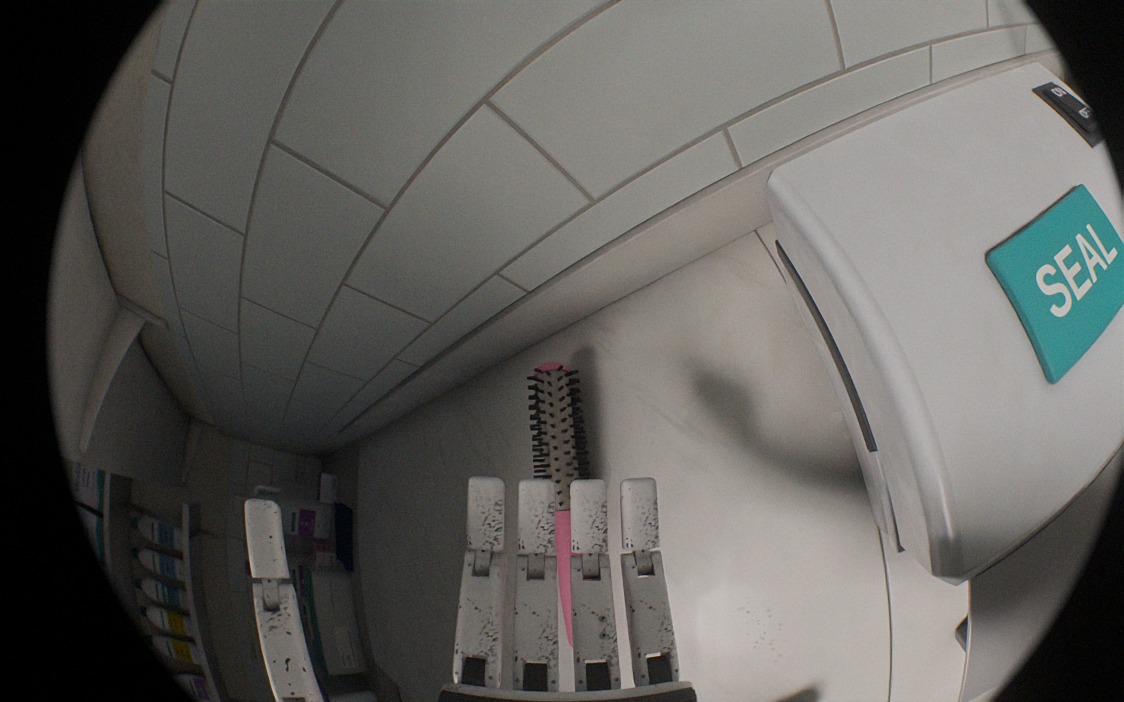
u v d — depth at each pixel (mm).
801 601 124
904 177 71
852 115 146
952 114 56
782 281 210
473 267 242
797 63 120
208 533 380
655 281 280
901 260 69
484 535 99
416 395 423
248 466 637
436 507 358
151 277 121
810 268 108
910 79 107
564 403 251
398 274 230
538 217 211
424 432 433
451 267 237
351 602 443
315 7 58
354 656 351
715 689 119
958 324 52
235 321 217
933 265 61
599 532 104
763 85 136
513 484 294
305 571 429
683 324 249
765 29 105
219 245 141
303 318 246
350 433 569
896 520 73
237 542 468
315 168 134
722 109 152
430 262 227
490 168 171
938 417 51
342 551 522
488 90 129
